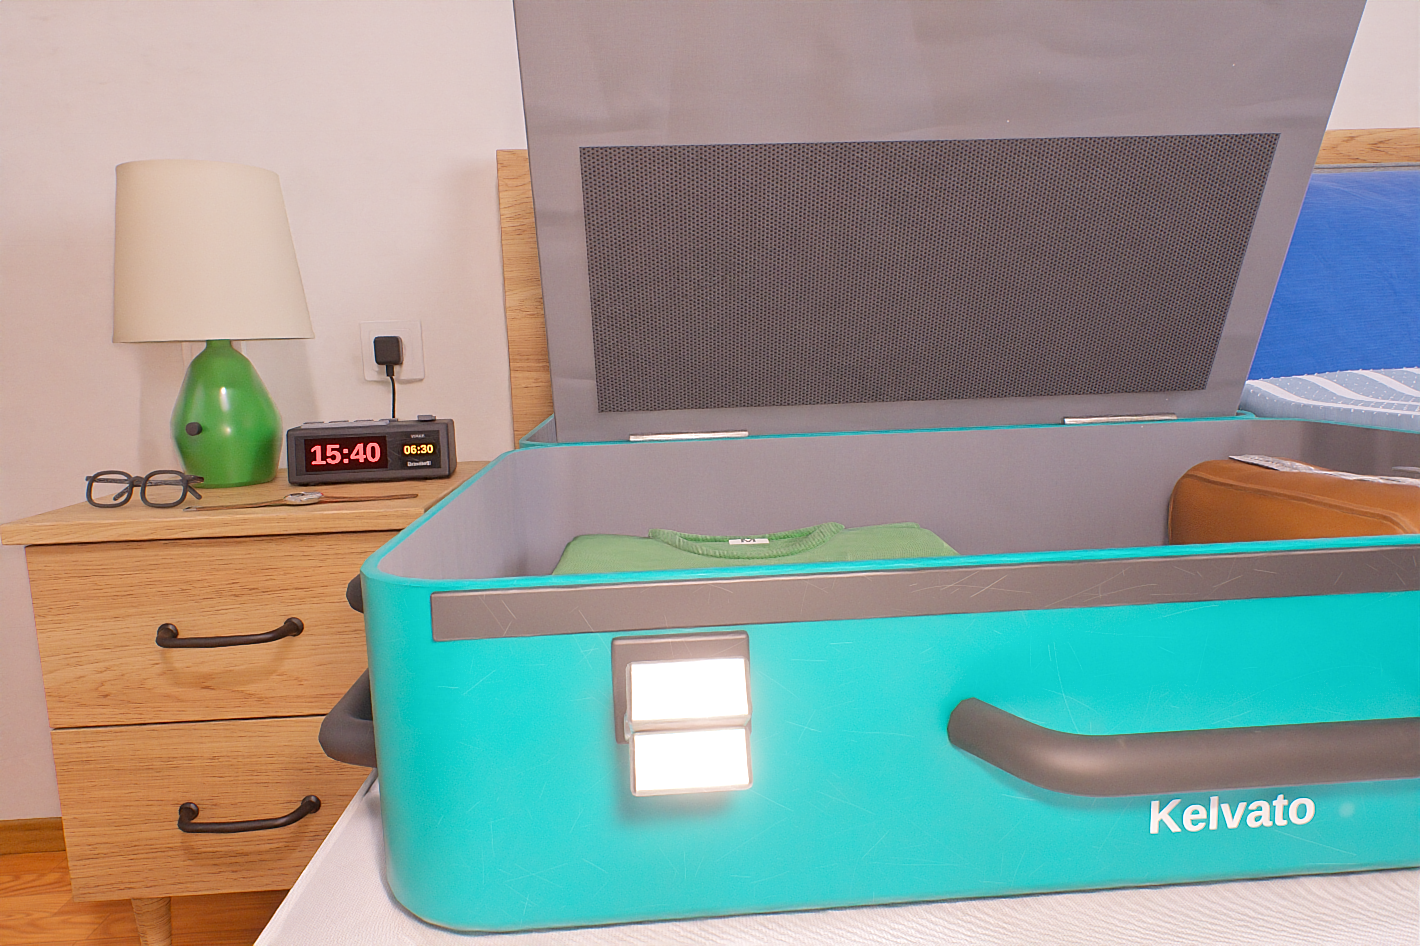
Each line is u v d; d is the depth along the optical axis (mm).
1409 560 278
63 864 1340
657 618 265
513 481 586
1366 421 779
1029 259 586
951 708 278
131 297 1050
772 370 611
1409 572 279
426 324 1307
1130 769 240
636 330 590
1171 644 280
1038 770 246
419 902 283
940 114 539
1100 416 642
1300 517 421
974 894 289
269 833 1001
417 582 266
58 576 950
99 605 956
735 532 629
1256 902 298
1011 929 288
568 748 272
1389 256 1093
